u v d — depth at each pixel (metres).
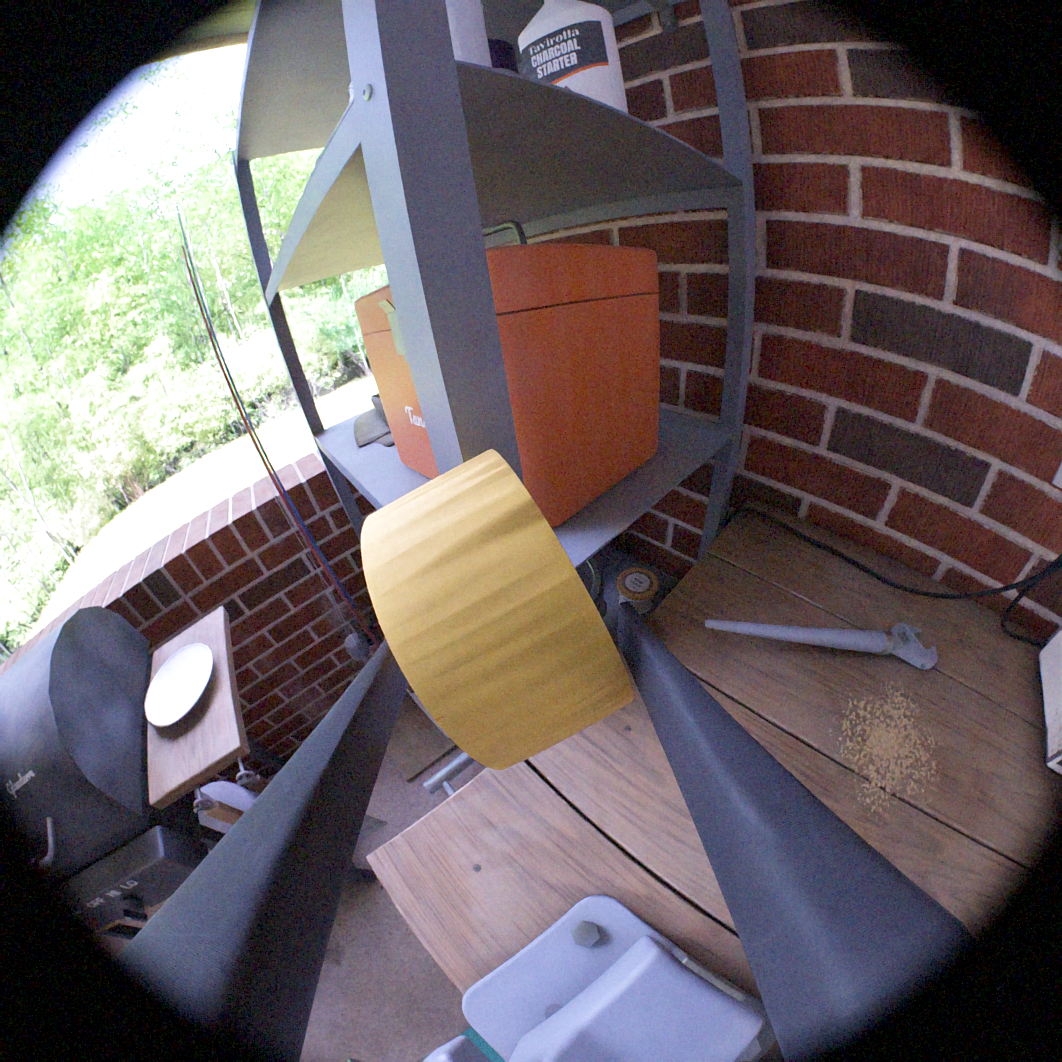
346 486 0.812
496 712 0.086
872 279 0.228
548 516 0.314
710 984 0.078
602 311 0.260
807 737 0.222
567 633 0.087
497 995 0.107
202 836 0.312
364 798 0.058
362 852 0.768
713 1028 0.056
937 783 0.144
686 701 0.064
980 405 0.192
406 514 0.104
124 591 0.510
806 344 0.325
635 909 0.154
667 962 0.092
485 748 0.089
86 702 0.239
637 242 0.407
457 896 0.172
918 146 0.107
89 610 0.331
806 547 0.391
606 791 0.228
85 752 0.192
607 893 0.167
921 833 0.122
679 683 0.069
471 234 0.125
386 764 1.014
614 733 0.265
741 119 0.201
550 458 0.284
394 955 0.520
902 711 0.205
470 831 0.212
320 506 0.821
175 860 0.220
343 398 8.818
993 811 0.097
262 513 0.719
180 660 0.445
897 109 0.096
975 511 0.235
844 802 0.170
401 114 0.079
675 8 0.139
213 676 0.434
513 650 0.085
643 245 0.404
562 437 0.283
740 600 0.349
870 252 0.214
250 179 0.375
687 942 0.128
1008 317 0.130
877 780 0.172
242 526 0.693
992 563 0.227
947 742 0.164
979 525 0.232
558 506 0.313
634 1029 0.064
